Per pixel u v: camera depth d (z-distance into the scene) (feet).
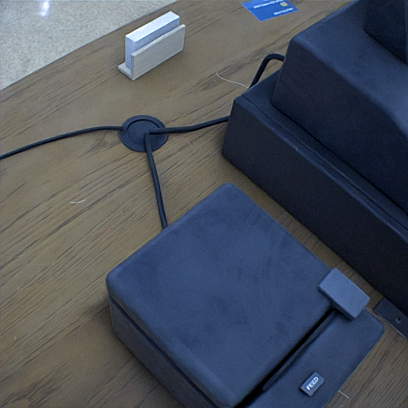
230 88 2.257
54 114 2.065
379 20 1.498
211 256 1.252
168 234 1.280
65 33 7.117
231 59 2.380
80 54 2.305
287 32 2.562
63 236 1.729
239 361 1.092
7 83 6.405
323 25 1.547
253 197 1.910
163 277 1.205
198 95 2.210
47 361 1.454
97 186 1.871
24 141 1.964
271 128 1.693
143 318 1.148
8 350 1.457
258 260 1.257
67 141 1.986
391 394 1.472
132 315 1.182
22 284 1.601
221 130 2.099
